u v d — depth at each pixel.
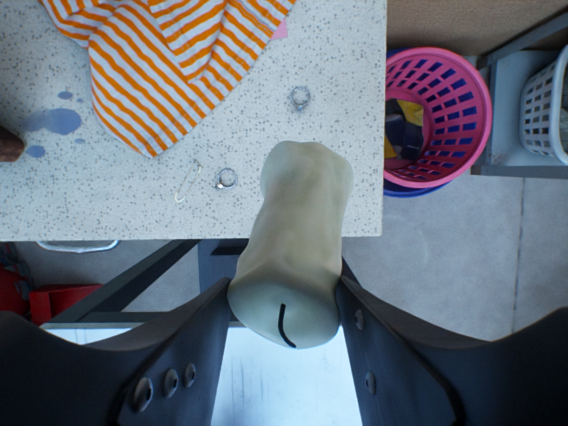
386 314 0.092
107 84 0.316
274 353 0.408
